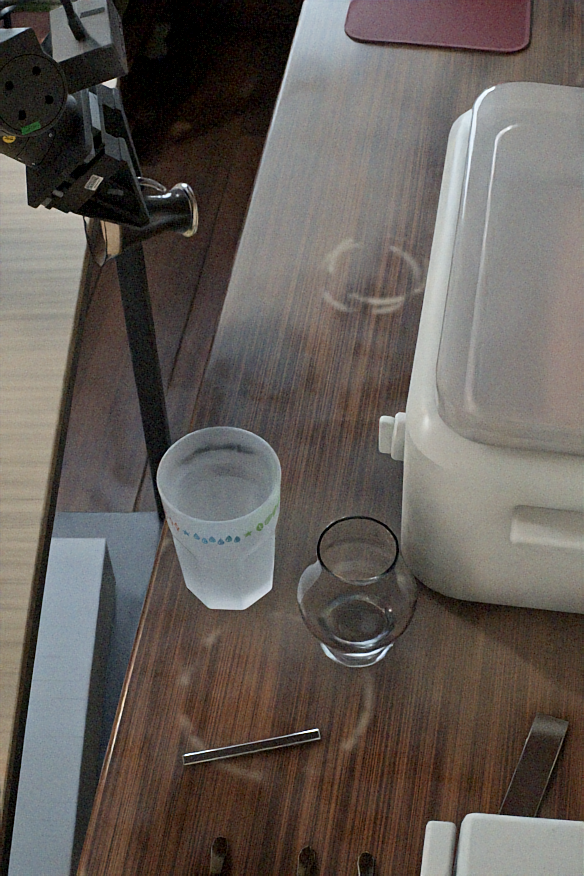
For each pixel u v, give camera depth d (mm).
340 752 990
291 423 1176
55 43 1009
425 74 1462
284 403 1189
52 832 1609
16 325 1238
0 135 994
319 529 1109
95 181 1083
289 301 1262
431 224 1318
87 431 2308
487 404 1035
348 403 1187
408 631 1050
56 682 1734
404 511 1038
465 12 1528
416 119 1415
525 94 1437
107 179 1084
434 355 994
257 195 1351
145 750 997
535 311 1090
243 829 957
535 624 1048
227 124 2781
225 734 1003
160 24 2832
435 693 1016
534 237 1141
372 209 1333
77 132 1060
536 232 1145
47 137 1057
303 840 950
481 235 1082
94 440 2296
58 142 1063
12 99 959
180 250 2561
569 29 1510
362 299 1260
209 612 1066
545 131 1150
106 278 2524
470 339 1005
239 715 1012
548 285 1107
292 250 1302
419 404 972
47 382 1195
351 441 1162
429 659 1034
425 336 1013
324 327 1241
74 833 1612
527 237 1141
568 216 1156
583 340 1070
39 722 1700
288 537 1106
